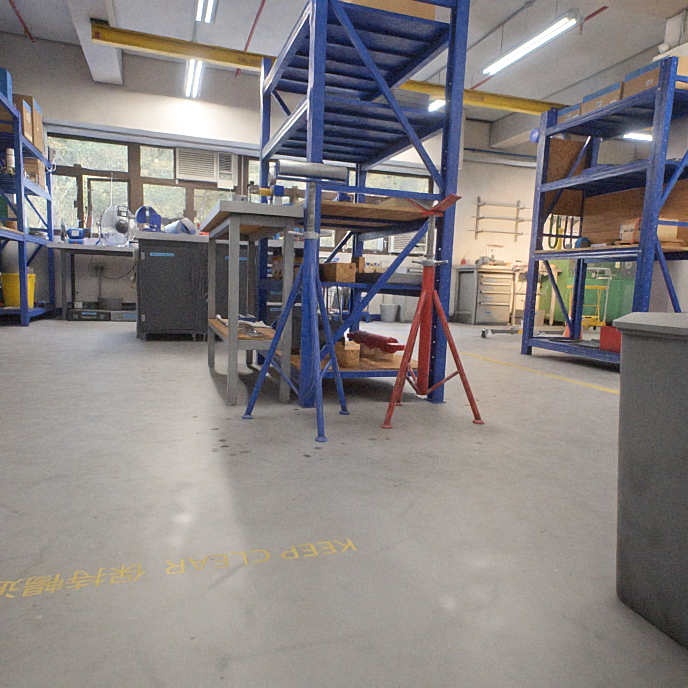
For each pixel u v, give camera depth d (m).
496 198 8.564
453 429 2.154
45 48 6.079
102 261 6.928
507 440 2.031
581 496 1.513
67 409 2.239
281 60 2.850
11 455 1.669
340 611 0.942
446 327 2.247
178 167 7.091
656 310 4.135
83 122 6.279
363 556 1.131
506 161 8.453
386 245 8.198
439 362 2.607
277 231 2.636
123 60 6.323
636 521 0.966
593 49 5.755
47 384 2.713
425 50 2.781
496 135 8.228
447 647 0.862
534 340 4.588
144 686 0.760
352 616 0.929
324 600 0.972
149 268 4.472
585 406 2.688
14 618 0.899
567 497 1.500
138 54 6.331
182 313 4.596
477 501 1.444
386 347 2.850
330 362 2.230
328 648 0.848
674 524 0.895
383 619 0.925
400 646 0.859
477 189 8.442
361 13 2.431
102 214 6.476
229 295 2.350
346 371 2.504
